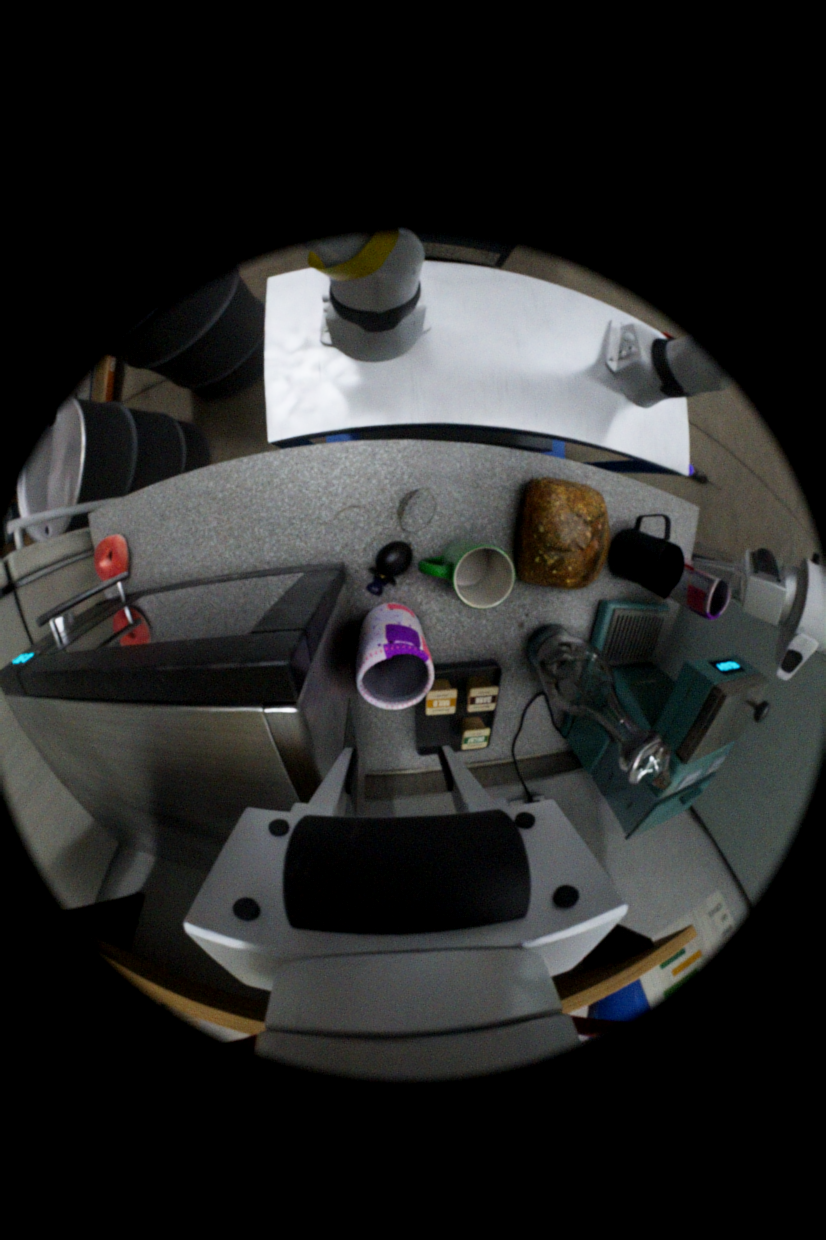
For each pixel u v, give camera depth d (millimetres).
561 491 316
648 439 383
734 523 1197
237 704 169
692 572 350
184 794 211
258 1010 140
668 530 305
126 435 449
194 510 336
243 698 164
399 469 349
